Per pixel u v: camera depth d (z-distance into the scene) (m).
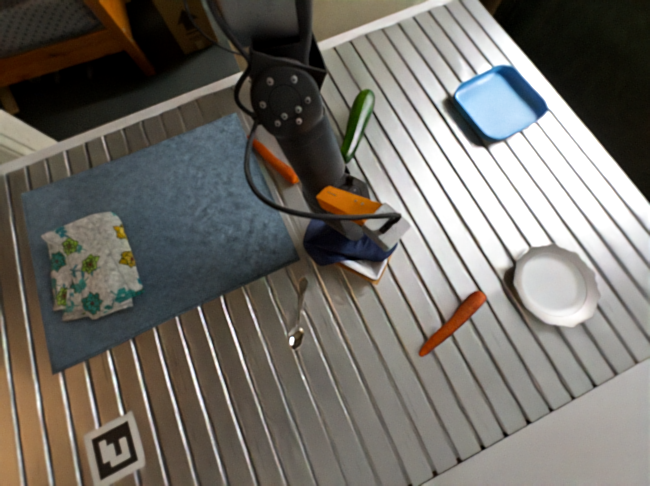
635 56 0.695
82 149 0.599
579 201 0.537
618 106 0.770
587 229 0.521
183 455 0.442
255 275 0.513
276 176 0.569
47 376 0.479
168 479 0.439
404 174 0.562
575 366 0.460
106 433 0.453
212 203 0.554
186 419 0.456
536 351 0.468
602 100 0.798
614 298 0.487
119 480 0.435
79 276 0.489
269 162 0.559
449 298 0.495
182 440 0.448
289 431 0.447
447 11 0.683
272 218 0.542
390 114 0.601
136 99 1.705
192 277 0.515
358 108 0.549
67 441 0.452
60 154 0.597
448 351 0.472
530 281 0.493
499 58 0.633
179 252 0.529
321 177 0.302
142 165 0.581
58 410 0.464
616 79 0.749
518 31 0.930
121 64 1.728
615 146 0.816
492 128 0.583
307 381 0.477
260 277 0.512
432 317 0.487
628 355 0.463
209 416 0.467
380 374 0.466
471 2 0.680
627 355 0.463
